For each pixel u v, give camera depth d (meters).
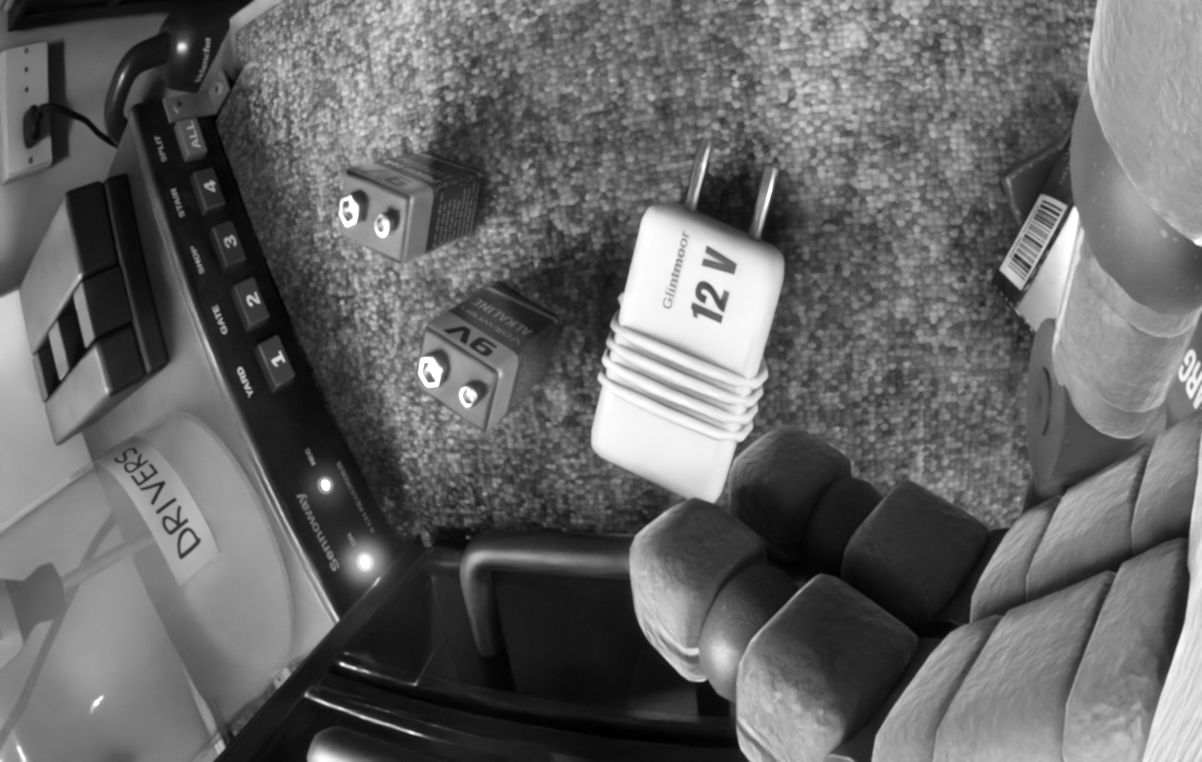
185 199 0.217
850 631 0.064
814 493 0.085
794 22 0.167
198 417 0.226
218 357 0.213
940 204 0.166
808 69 0.169
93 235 0.192
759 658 0.065
